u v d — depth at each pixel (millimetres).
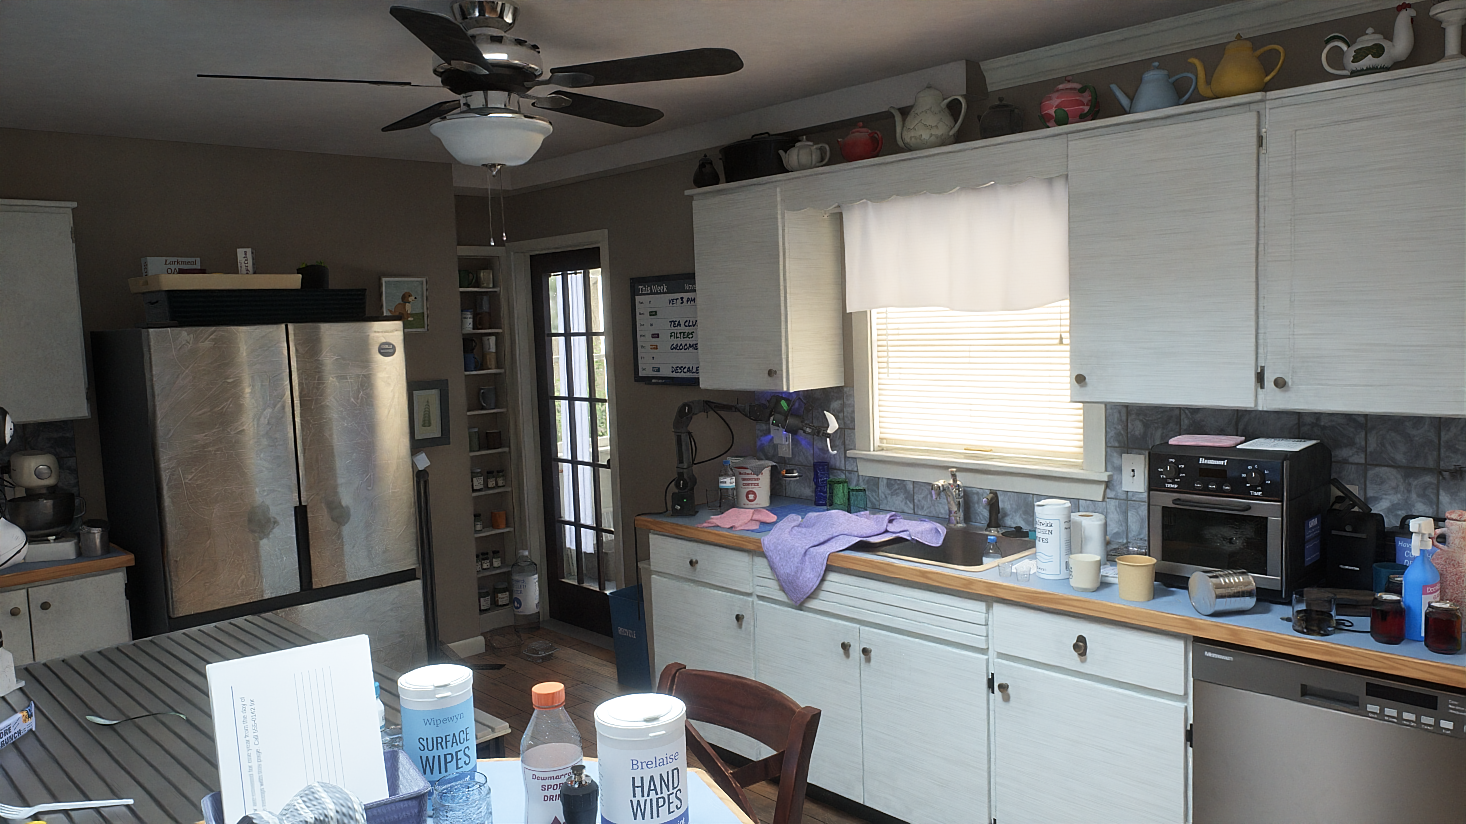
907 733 3142
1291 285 2541
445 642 5203
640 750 1411
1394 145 2356
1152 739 2579
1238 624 2401
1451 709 2107
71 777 1943
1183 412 3075
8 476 3912
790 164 3676
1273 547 2498
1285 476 2466
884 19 2871
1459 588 2270
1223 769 2455
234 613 3731
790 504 4121
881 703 3205
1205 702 2473
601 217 5044
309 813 1366
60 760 2013
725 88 3666
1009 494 3527
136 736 2120
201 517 3597
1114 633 2627
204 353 3581
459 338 5188
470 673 1644
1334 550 2635
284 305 3949
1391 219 2374
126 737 2116
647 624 4529
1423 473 2647
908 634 3130
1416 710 2152
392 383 4056
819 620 3364
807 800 3583
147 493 3638
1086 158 2889
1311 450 2592
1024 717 2840
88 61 2998
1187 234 2708
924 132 3274
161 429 3503
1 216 3610
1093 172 2878
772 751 3580
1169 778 2556
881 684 3198
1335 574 2638
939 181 3267
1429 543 2240
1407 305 2366
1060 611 2754
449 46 2233
